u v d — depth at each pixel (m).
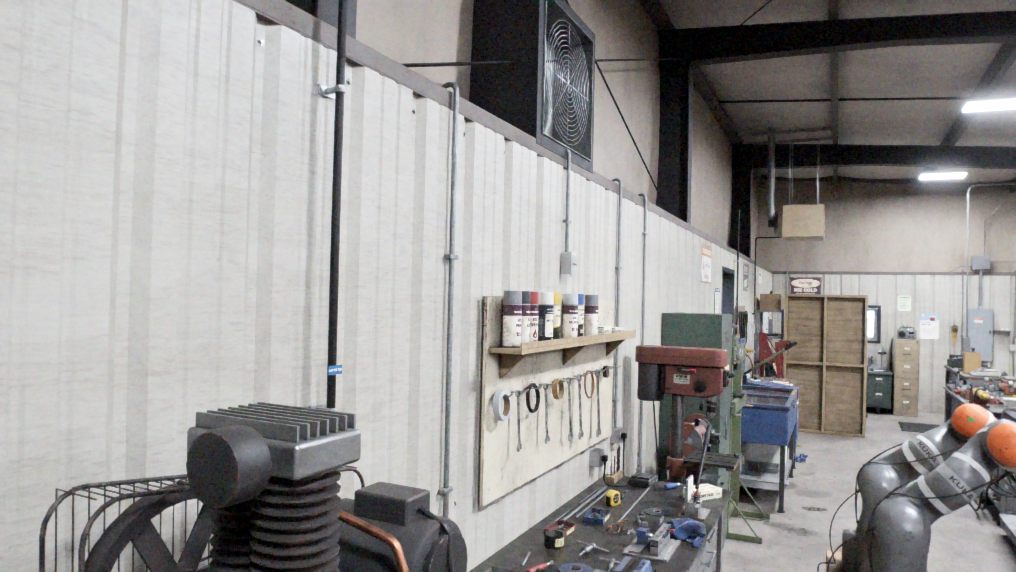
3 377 1.016
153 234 1.247
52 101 1.075
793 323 10.069
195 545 1.121
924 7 5.199
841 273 12.577
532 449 2.753
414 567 1.139
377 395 1.872
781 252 13.161
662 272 4.880
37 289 1.061
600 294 3.605
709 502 3.229
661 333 4.876
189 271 1.320
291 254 1.568
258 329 1.504
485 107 2.922
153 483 1.252
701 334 4.737
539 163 2.885
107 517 1.179
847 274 12.532
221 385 1.393
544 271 2.917
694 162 7.452
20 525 1.040
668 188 5.928
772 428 6.043
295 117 1.571
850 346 9.723
